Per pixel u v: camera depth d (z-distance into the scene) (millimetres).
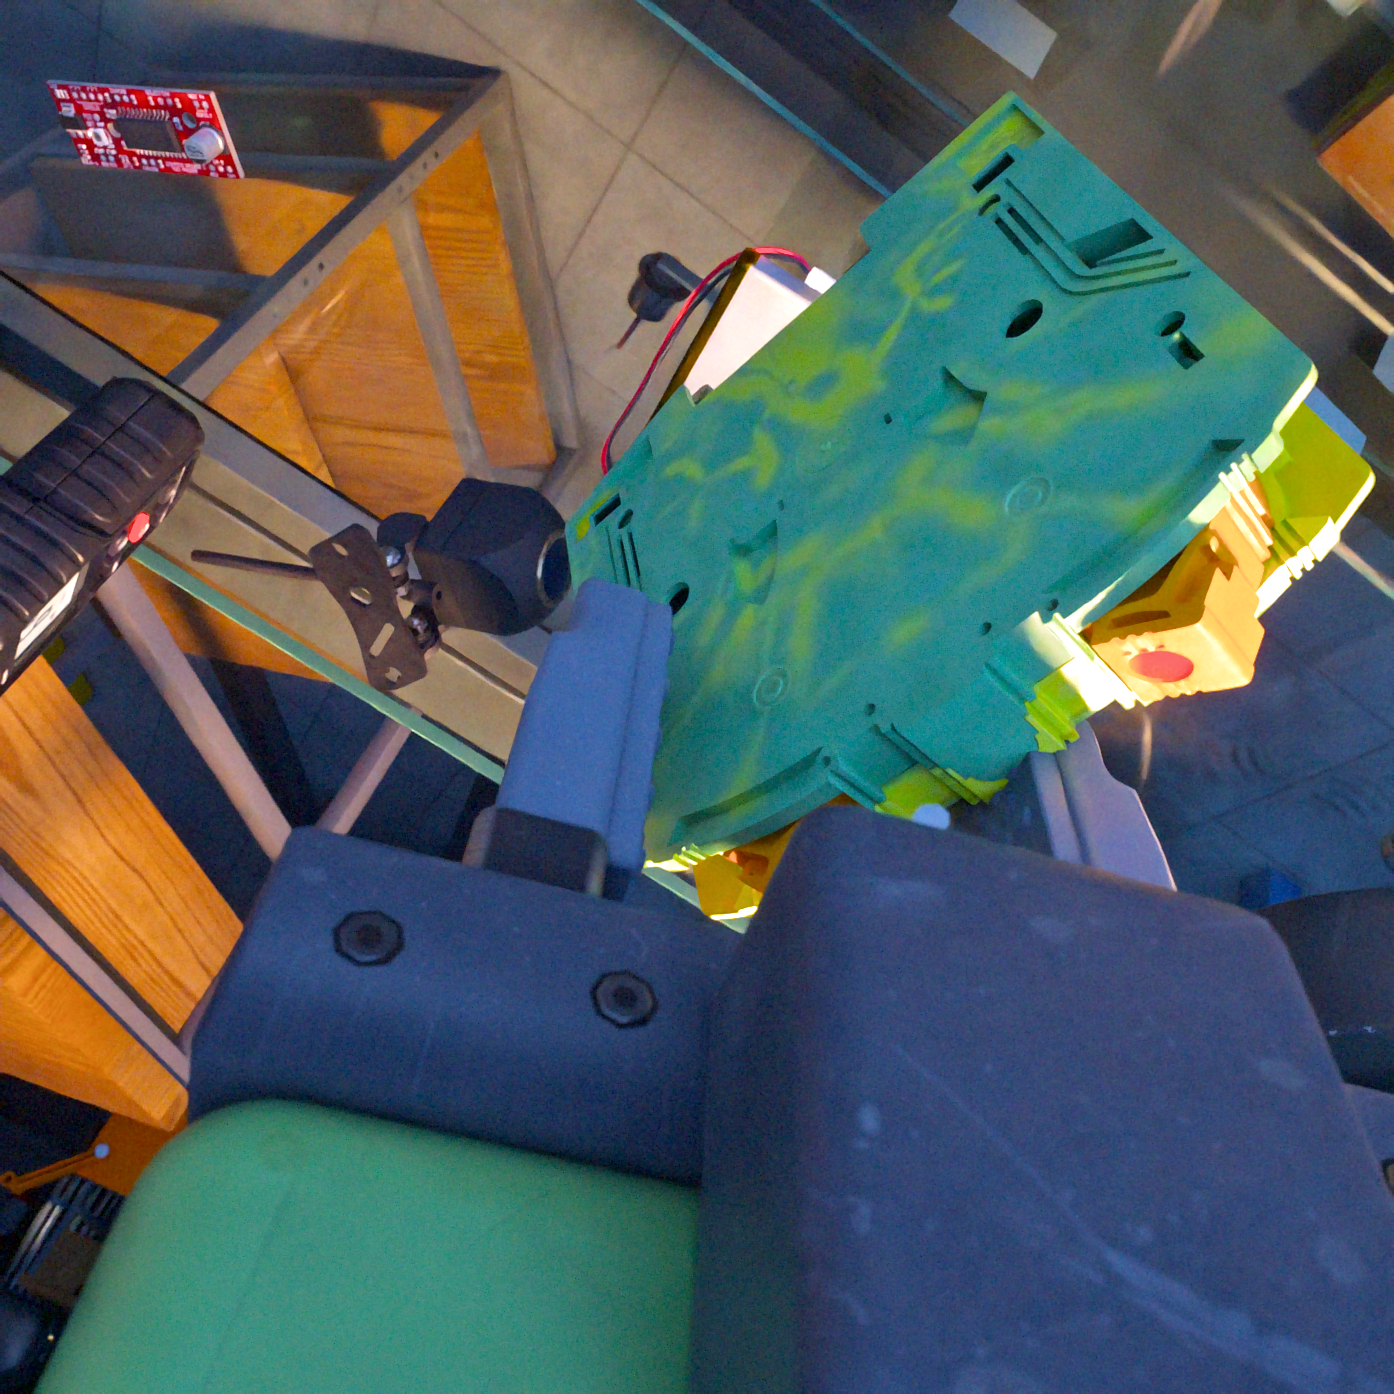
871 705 131
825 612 143
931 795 138
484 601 322
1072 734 132
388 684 346
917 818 74
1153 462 120
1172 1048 62
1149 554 115
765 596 156
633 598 131
